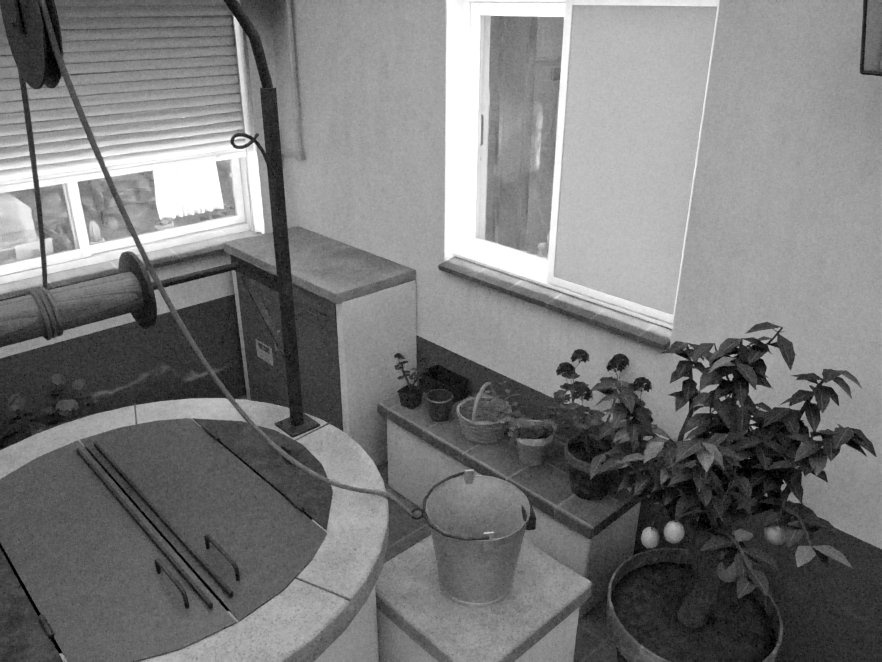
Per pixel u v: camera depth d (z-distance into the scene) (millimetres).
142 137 3373
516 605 1970
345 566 1652
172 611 1518
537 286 2852
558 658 2094
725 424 1938
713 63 2054
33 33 1360
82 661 1397
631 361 2561
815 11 1826
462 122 2958
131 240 3564
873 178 1837
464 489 2082
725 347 1732
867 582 2147
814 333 2059
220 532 1748
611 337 2596
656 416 2548
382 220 3382
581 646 2536
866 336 1957
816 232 1978
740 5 1955
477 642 1854
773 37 1917
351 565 1655
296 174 3811
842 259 1948
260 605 1536
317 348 3306
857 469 2076
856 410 2032
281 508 1834
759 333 2182
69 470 1974
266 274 2068
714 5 2061
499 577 1922
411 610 1952
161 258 3571
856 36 1775
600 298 2654
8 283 3200
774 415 1846
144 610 1519
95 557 1664
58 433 2153
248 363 3897
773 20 1905
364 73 3182
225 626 1482
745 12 1951
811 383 2106
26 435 3368
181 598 1551
